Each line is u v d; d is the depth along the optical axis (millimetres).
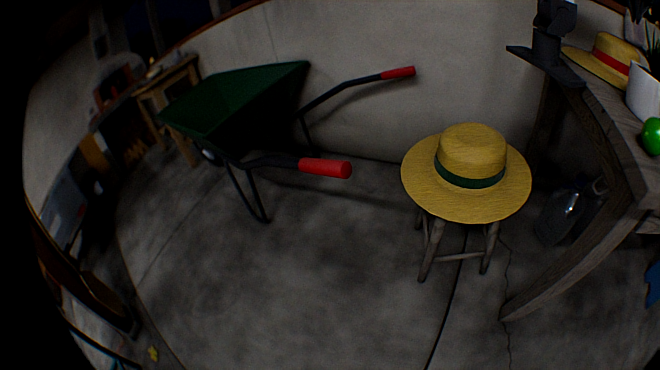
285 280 847
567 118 726
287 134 1530
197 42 1285
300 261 916
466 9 669
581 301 501
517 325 552
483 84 832
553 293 356
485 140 496
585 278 567
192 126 1128
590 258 245
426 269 719
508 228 881
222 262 917
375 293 778
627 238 574
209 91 1277
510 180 515
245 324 679
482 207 478
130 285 705
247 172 882
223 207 1207
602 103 230
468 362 500
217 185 1370
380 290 785
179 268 871
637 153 141
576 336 396
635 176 134
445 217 483
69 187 525
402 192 1145
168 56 1564
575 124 719
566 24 249
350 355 591
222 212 1177
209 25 1123
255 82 1195
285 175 1357
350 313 724
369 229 1009
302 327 684
